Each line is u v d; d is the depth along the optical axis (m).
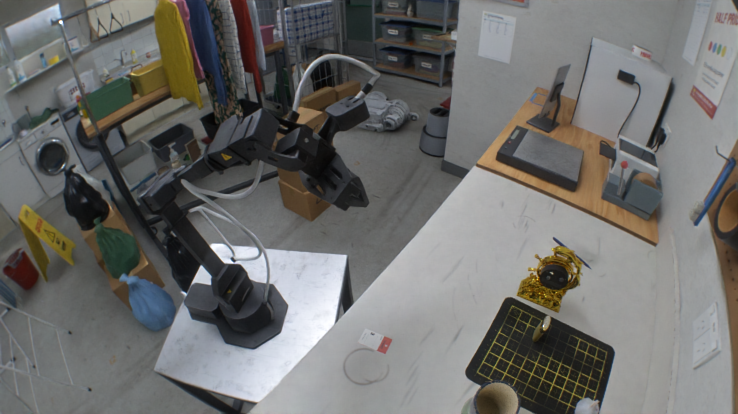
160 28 1.413
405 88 3.948
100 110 1.491
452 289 0.677
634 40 1.153
